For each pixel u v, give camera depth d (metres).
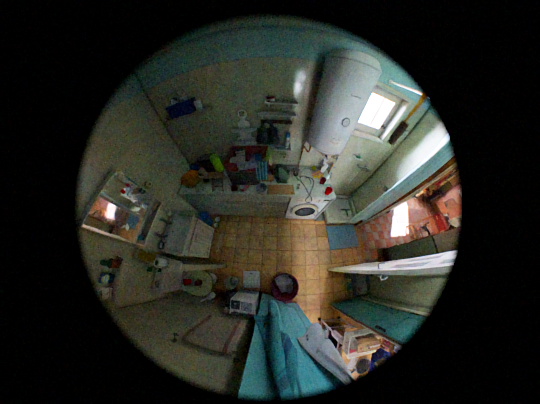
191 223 1.256
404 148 0.909
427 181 0.666
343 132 0.727
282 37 0.387
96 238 0.392
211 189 1.446
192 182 1.406
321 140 0.868
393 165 1.135
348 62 0.322
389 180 1.236
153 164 0.961
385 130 0.932
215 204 1.715
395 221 2.054
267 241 1.955
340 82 0.442
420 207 2.242
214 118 1.019
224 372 0.295
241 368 0.343
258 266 1.747
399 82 0.420
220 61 0.532
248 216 2.191
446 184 1.600
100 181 0.425
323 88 0.556
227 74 0.637
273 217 2.178
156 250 1.032
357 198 2.031
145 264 0.846
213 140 1.284
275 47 0.458
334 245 1.879
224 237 1.985
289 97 0.831
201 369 0.276
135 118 0.598
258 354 0.349
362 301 1.195
